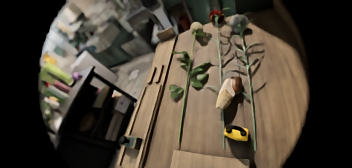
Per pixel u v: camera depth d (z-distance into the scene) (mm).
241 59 360
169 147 323
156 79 471
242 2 422
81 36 3282
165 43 623
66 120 1009
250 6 426
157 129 376
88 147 1271
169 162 300
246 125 260
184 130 330
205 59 437
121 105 1633
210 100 340
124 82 2509
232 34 437
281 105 241
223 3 1651
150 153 341
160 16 1357
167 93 439
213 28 514
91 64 2308
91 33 3096
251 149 229
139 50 2654
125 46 2598
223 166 228
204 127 307
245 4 425
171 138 335
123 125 1564
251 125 254
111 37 2511
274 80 277
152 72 512
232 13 1749
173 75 477
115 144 1448
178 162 277
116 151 1585
